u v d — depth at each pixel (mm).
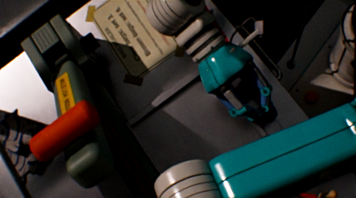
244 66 656
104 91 809
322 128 464
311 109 1379
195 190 445
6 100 901
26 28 1101
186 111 760
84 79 721
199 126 750
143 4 890
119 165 762
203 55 667
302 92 1397
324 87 1387
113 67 871
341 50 1214
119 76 864
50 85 774
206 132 745
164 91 839
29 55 797
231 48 673
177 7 647
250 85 723
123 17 892
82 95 635
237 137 733
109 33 889
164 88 840
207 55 668
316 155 449
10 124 872
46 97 884
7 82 910
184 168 458
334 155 447
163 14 663
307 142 458
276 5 1738
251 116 677
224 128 741
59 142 512
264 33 695
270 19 1730
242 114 669
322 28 1544
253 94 745
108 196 812
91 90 805
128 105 846
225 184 451
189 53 681
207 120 750
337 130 460
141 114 765
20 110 889
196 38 666
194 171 457
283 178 443
